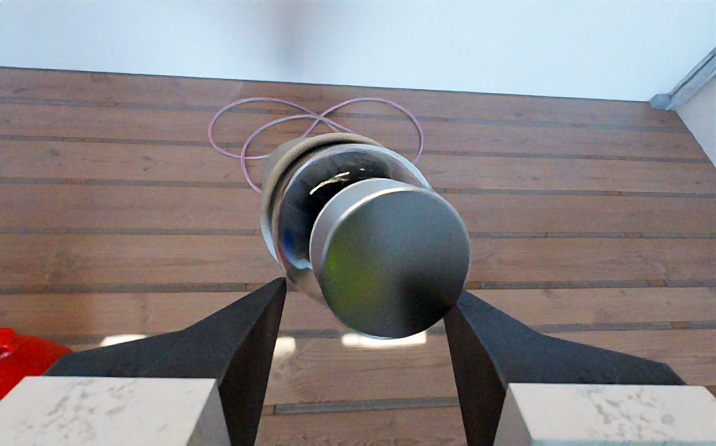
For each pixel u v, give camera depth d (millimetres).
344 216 89
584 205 464
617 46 504
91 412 63
